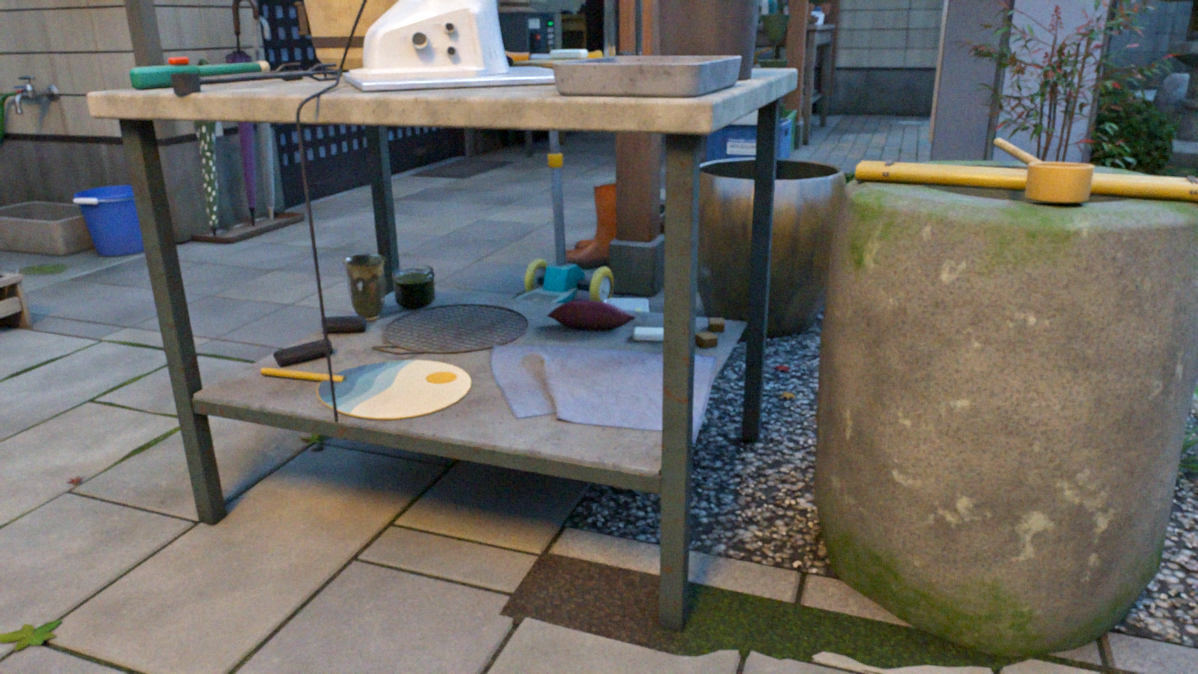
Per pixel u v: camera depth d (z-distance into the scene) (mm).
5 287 2285
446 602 1181
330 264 2890
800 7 5085
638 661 1065
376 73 1107
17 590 1216
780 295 2078
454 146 5190
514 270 2783
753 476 1504
